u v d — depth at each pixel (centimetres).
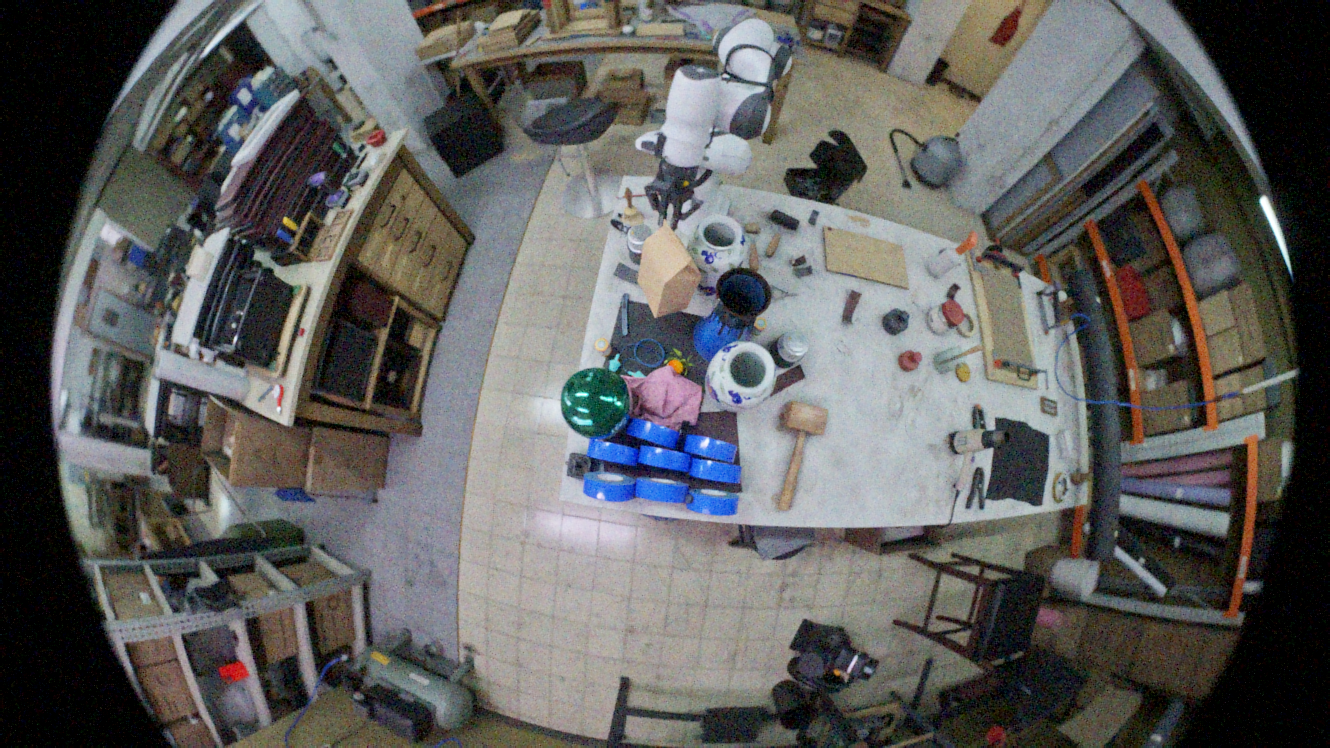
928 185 222.6
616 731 104.0
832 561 165.8
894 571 163.6
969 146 190.2
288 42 118.8
